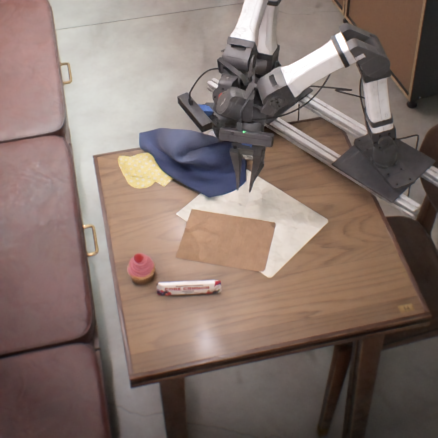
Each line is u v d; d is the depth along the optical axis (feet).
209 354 6.645
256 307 6.949
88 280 8.344
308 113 12.200
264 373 9.285
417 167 7.881
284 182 7.917
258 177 7.953
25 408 7.359
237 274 7.182
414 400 9.052
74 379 7.557
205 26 13.645
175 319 6.872
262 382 9.209
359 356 7.516
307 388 9.157
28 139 9.712
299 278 7.151
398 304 6.964
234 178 7.917
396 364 9.355
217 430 8.825
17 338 7.867
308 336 6.755
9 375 7.595
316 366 9.343
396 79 12.144
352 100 12.390
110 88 12.600
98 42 13.369
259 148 7.016
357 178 7.787
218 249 7.362
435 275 8.333
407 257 8.480
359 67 7.164
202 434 8.795
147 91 12.549
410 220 8.825
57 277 8.332
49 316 8.025
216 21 13.737
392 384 9.185
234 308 6.944
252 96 7.074
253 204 7.724
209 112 7.569
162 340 6.736
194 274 7.184
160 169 8.028
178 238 7.457
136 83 12.676
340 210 7.674
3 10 11.425
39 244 8.621
